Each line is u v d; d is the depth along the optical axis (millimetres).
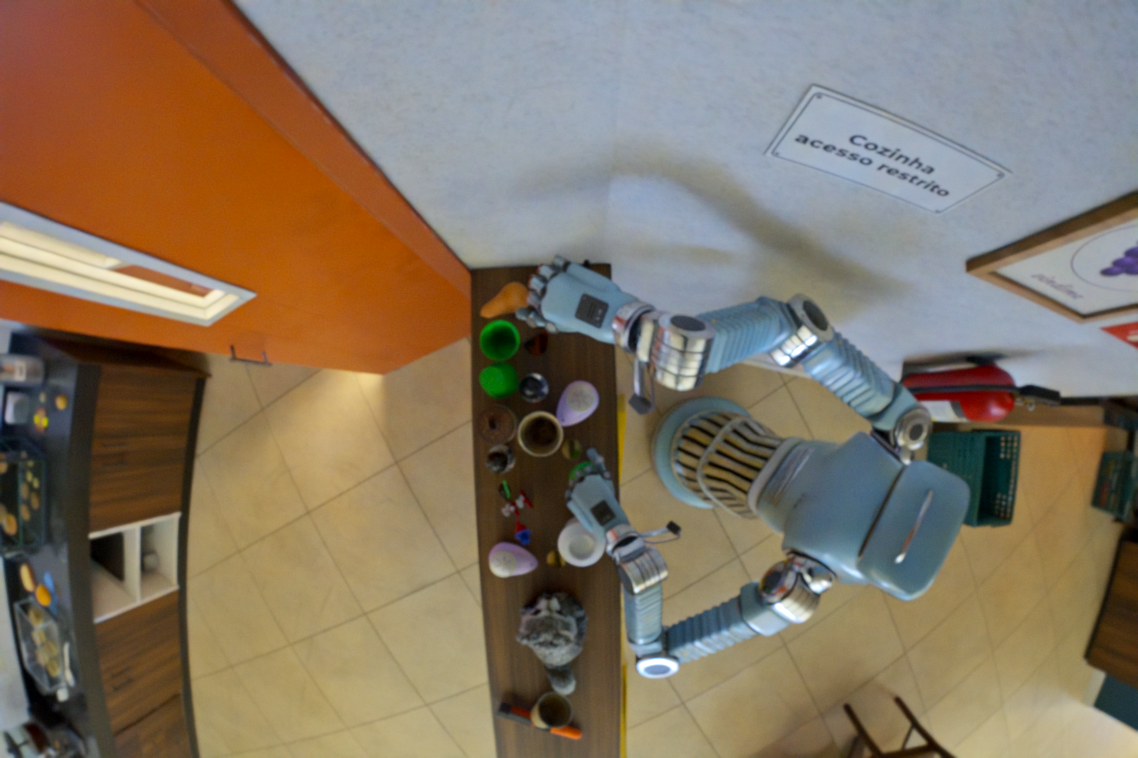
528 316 650
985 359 972
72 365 1261
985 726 1751
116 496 1525
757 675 1915
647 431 2064
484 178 641
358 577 2041
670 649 800
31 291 425
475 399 1064
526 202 735
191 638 2024
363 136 497
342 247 875
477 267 1097
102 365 1413
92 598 1425
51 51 206
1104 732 1566
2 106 203
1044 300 521
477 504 1040
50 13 177
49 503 1209
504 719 980
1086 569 1818
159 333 772
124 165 387
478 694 1959
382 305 1283
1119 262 345
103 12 218
